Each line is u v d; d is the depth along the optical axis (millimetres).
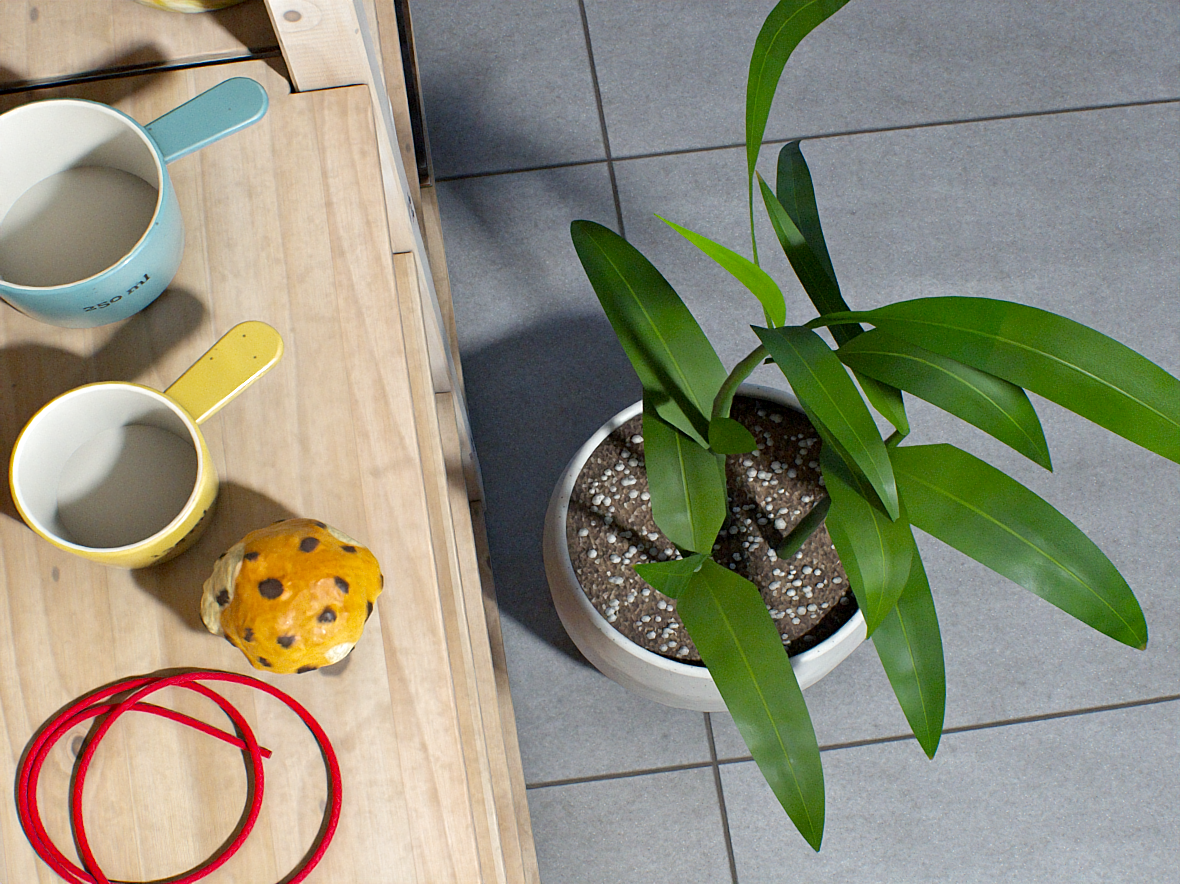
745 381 1782
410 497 811
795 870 1665
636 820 1677
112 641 795
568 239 1819
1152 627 1720
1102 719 1698
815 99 1857
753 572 1483
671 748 1694
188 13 871
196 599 800
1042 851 1667
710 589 1215
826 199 1829
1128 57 1869
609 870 1666
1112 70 1865
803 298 1803
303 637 738
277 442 817
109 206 841
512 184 1834
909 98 1857
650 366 1245
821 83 1861
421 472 815
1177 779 1683
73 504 806
